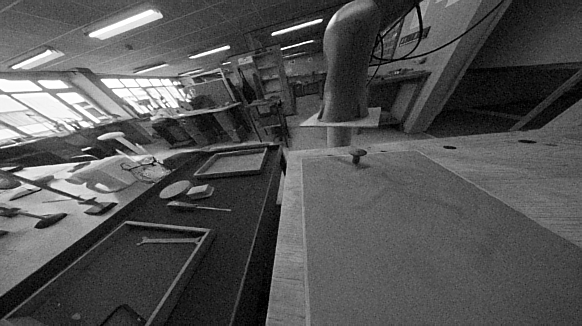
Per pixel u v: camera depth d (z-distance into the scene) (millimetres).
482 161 228
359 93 531
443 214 165
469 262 124
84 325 183
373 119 556
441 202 178
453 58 1252
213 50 3543
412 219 166
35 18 1567
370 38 396
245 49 4350
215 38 3079
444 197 184
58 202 609
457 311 102
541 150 226
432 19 1372
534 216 147
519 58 1338
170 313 182
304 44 5228
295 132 2745
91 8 1586
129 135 4055
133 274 230
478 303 104
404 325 101
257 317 620
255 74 3344
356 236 160
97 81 3424
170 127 2956
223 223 294
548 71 1805
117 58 3085
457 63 1276
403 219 168
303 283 132
